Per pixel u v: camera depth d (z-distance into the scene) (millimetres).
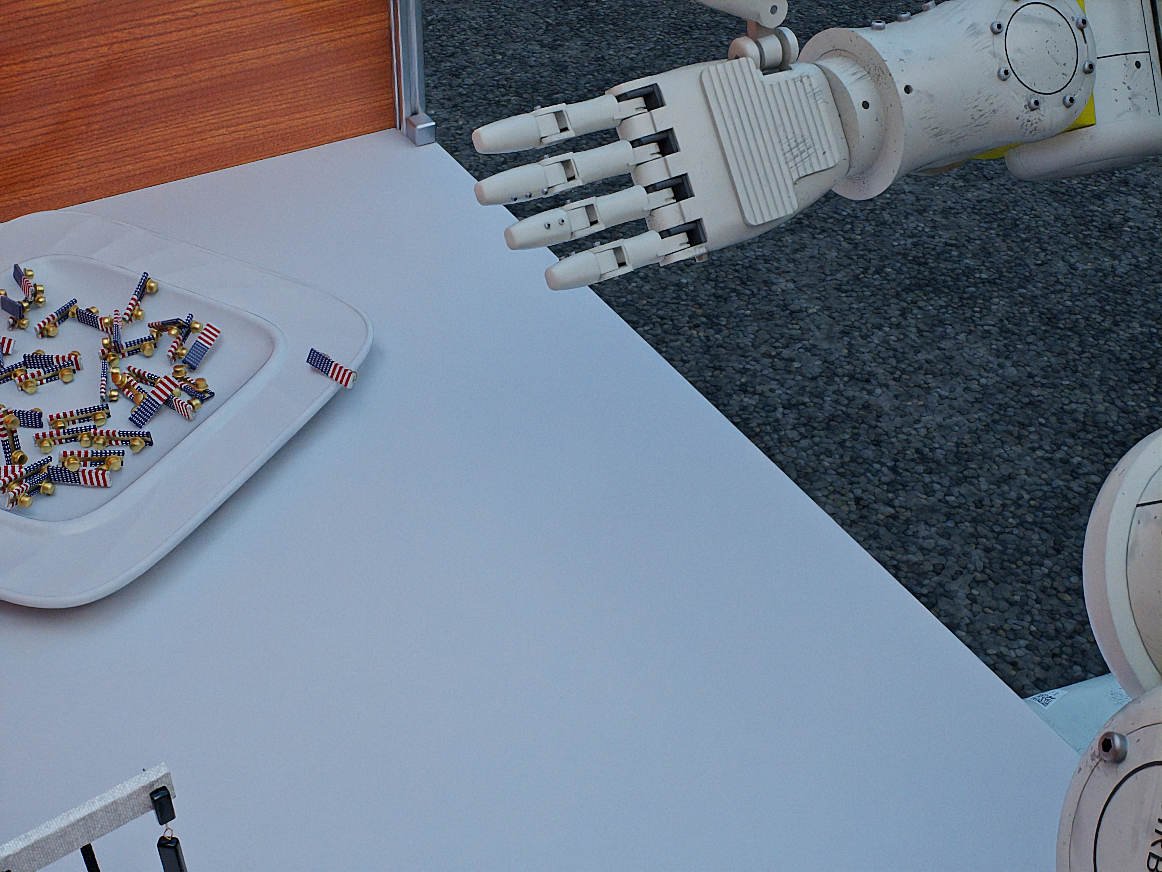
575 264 565
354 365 847
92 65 973
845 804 645
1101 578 333
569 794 644
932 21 617
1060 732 1120
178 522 740
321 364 836
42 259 925
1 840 617
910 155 617
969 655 717
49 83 964
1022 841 632
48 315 902
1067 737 1116
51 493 768
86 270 924
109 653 700
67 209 1020
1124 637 331
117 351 855
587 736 670
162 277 917
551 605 734
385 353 898
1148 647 331
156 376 840
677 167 592
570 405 863
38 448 803
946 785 654
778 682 699
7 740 658
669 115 591
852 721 682
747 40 604
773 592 746
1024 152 683
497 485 805
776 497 804
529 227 553
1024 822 640
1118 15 661
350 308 892
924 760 665
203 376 858
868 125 614
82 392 843
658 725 676
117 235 950
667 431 847
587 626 724
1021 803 648
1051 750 672
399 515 783
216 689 685
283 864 612
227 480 767
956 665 711
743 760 662
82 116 990
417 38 1073
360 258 982
